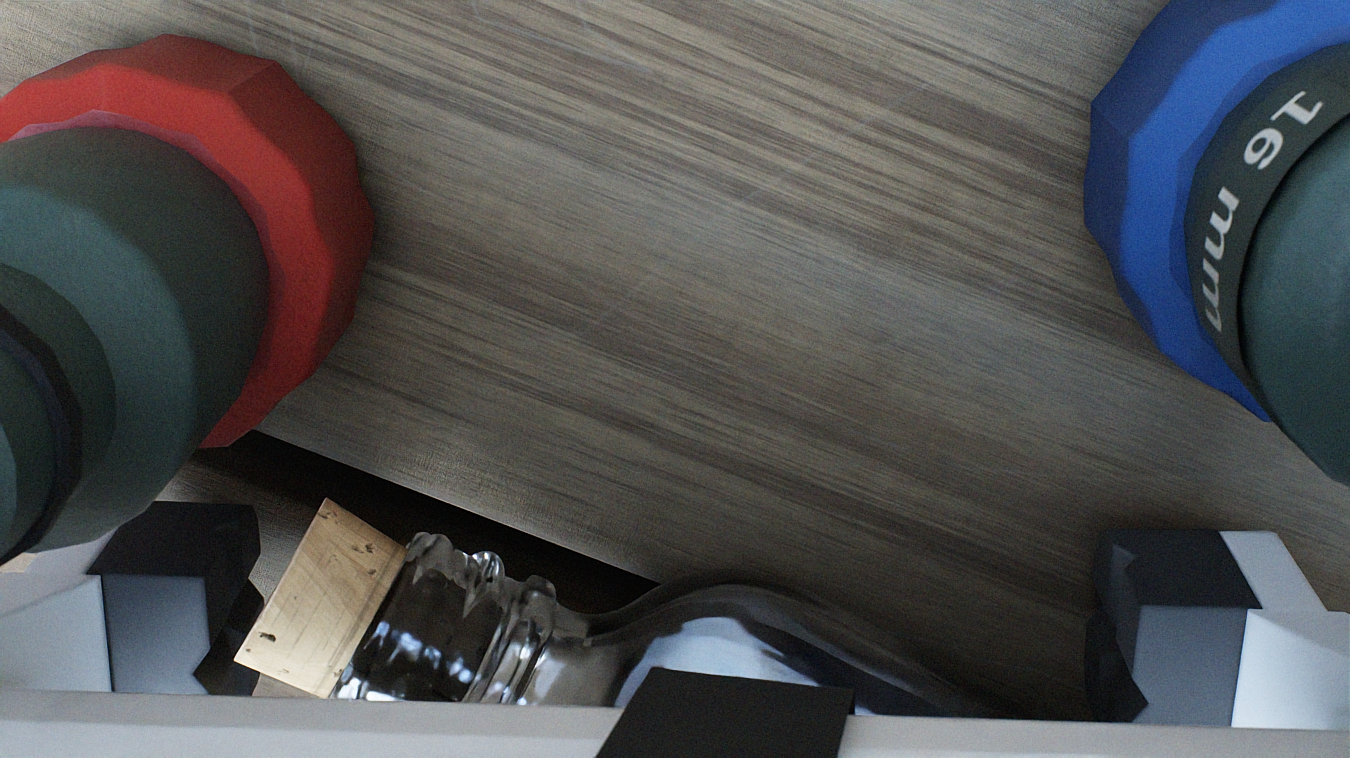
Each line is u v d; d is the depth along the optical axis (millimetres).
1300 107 120
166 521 156
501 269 165
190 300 121
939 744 109
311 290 144
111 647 149
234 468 176
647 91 159
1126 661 150
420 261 165
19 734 108
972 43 157
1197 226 128
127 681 150
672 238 163
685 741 104
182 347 119
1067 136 159
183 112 139
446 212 163
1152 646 146
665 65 159
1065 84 158
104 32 160
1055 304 163
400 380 168
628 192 162
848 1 156
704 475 170
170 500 173
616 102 160
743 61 158
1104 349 164
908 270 163
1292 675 141
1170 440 167
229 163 140
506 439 169
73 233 116
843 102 159
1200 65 136
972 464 168
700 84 159
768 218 162
